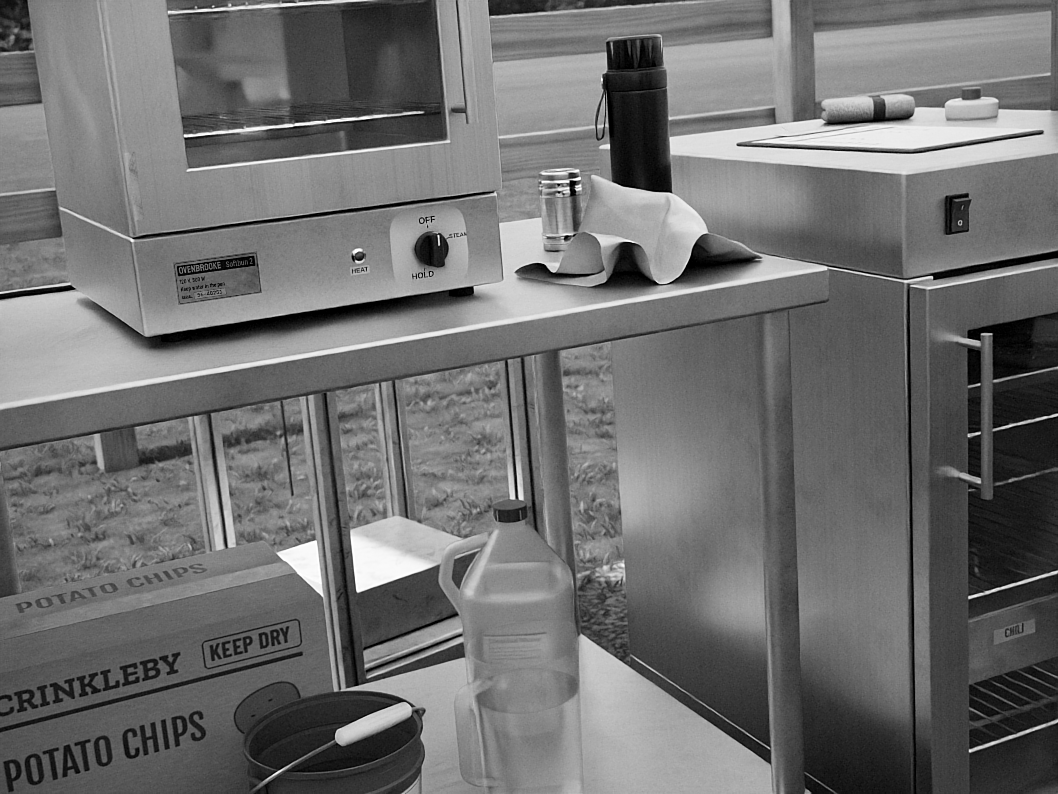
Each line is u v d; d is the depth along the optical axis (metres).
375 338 1.379
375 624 2.487
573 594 1.993
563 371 4.978
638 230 1.620
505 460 4.022
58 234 4.113
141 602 1.754
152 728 1.669
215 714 1.699
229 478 4.051
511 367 2.497
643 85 1.707
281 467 4.117
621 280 1.579
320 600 1.729
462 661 2.162
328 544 2.314
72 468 4.267
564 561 2.013
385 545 2.663
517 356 1.433
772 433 1.622
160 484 4.045
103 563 3.457
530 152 4.690
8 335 1.533
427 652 2.474
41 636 1.676
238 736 1.716
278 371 1.330
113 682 1.639
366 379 1.369
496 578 1.932
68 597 1.790
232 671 1.698
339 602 2.339
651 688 2.030
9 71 3.981
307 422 2.284
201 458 2.600
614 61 1.714
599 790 1.775
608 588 3.065
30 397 1.247
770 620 1.681
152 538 3.606
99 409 1.268
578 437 4.187
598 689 2.040
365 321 1.463
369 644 2.485
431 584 2.549
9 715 1.596
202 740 1.698
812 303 1.574
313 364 1.344
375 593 2.478
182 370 1.306
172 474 4.096
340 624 2.346
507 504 1.964
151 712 1.665
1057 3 2.125
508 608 1.921
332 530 2.311
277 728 1.658
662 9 4.799
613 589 3.058
